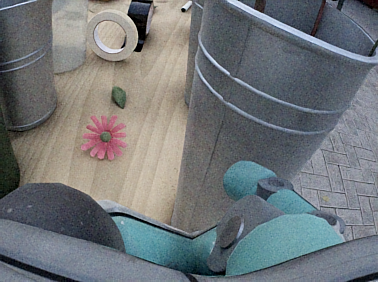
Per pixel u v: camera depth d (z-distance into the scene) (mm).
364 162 1640
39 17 325
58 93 511
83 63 591
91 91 530
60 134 443
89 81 550
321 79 131
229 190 131
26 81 373
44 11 326
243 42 138
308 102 143
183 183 266
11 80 355
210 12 154
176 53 676
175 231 56
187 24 811
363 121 1994
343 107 154
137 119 496
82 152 426
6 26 293
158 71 609
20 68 350
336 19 192
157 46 687
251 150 179
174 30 767
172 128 494
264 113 157
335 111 151
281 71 135
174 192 405
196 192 244
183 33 761
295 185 1417
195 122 209
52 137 435
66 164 405
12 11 283
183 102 548
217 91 171
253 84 148
